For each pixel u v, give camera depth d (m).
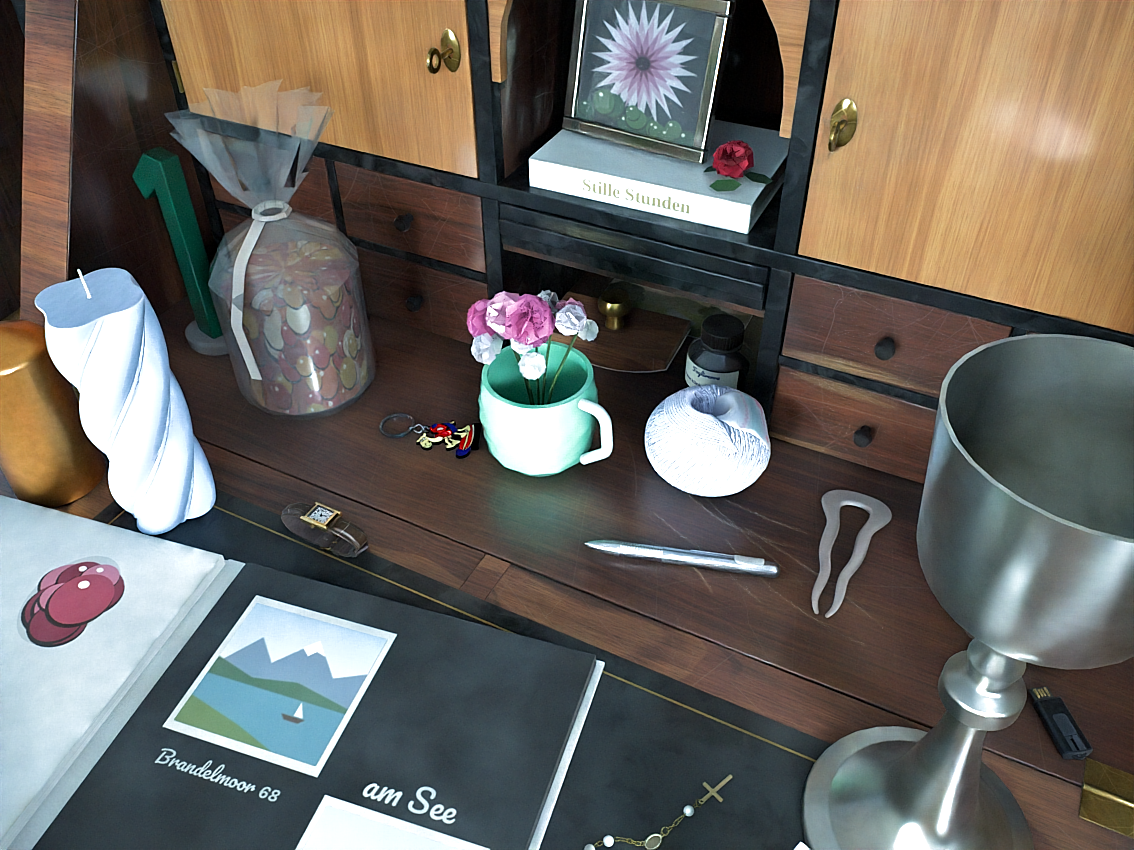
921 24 0.560
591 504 0.748
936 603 0.671
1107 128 0.546
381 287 0.916
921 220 0.630
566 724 0.588
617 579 0.691
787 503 0.746
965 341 0.668
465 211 0.811
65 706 0.602
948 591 0.377
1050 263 0.607
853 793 0.540
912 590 0.680
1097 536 0.309
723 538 0.719
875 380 0.722
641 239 0.741
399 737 0.583
